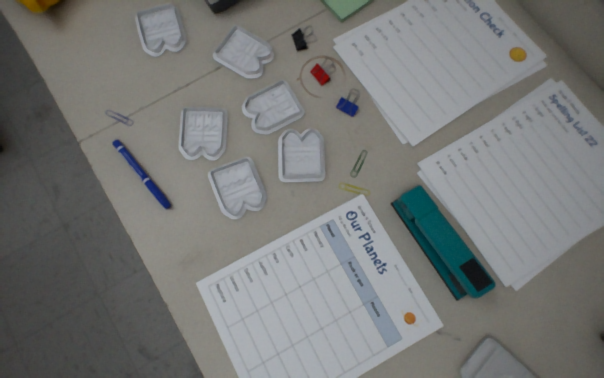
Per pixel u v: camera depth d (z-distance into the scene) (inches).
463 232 22.51
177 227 22.44
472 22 25.92
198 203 22.81
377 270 21.84
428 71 25.00
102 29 25.66
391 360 20.76
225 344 20.83
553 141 23.85
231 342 20.85
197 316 21.23
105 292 55.90
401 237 22.41
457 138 23.97
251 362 20.62
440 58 25.23
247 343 20.85
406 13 26.06
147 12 25.66
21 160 60.73
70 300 55.59
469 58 25.25
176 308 21.32
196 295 21.50
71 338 54.33
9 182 59.83
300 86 24.78
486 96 24.58
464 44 25.50
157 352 53.96
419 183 23.23
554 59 25.38
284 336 20.94
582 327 21.28
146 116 24.16
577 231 22.49
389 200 22.95
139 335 54.49
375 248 22.15
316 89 24.74
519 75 25.01
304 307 21.32
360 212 22.66
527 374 20.16
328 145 23.80
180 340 54.36
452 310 21.43
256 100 24.29
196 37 25.58
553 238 22.38
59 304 55.44
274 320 21.14
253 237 22.33
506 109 24.43
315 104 24.48
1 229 58.03
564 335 21.17
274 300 21.39
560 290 21.75
